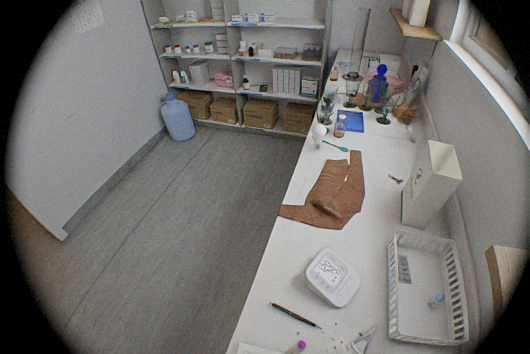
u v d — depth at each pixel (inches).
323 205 29.27
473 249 22.04
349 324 20.74
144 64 86.76
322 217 29.34
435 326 19.76
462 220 25.00
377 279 23.64
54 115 58.91
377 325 20.48
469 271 20.90
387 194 31.80
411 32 40.57
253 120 100.29
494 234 19.20
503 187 19.20
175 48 88.04
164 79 99.34
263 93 89.78
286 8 74.44
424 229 27.57
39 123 55.00
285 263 25.38
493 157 21.56
